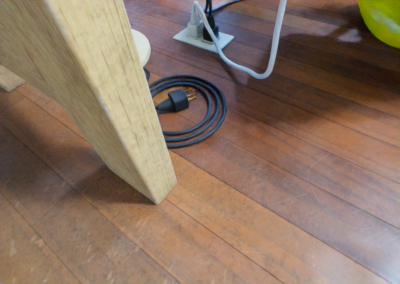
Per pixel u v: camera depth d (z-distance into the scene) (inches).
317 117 13.14
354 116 13.04
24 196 11.05
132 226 9.90
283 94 14.45
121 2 4.59
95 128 7.33
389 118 12.82
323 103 13.80
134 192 10.88
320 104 13.76
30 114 14.57
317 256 8.82
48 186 11.31
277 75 15.63
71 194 10.98
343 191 10.36
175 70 16.56
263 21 20.36
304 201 10.18
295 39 18.29
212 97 14.61
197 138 12.67
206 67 16.59
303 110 13.53
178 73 16.33
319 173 10.97
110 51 4.87
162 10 22.82
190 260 8.97
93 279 8.74
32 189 11.26
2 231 10.07
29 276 8.93
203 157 11.89
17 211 10.60
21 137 13.41
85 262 9.12
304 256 8.84
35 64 6.41
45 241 9.70
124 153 7.25
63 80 5.83
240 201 10.34
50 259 9.26
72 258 9.24
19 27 5.06
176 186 10.96
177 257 9.06
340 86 14.64
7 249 9.59
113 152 8.18
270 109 13.71
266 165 11.40
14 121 14.26
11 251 9.53
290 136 12.41
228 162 11.63
